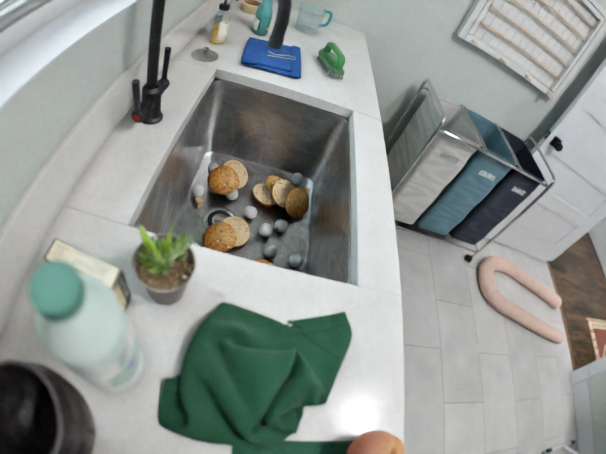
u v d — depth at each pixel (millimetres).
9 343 328
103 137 569
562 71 1321
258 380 395
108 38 466
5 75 296
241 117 965
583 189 1743
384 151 839
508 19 1191
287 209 972
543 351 1809
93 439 249
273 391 393
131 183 551
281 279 535
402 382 486
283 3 453
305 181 1117
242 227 907
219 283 498
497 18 1224
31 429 242
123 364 284
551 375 1705
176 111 695
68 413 213
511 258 2256
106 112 546
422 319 1686
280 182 983
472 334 1723
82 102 468
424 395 1422
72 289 196
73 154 470
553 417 1505
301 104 916
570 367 1797
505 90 1529
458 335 1691
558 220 2010
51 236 443
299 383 405
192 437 344
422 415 1355
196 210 919
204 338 421
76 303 195
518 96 1536
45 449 235
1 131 284
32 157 371
